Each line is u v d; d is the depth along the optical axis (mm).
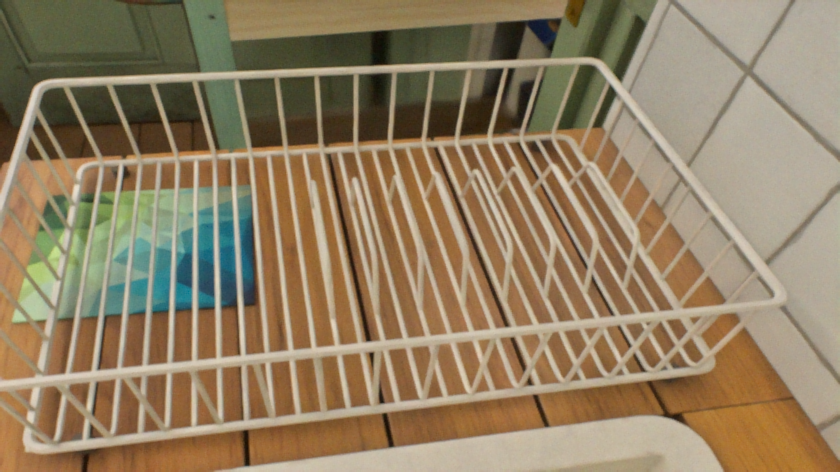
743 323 421
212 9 897
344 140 1199
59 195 597
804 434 467
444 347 504
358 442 445
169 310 514
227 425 432
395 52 1429
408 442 447
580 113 822
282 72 556
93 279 530
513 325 504
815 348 461
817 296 453
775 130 471
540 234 597
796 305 473
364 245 576
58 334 494
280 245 551
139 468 425
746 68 491
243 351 475
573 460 432
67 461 426
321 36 1462
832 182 428
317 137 1201
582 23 739
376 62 1396
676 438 447
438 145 661
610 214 621
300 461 422
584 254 562
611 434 447
